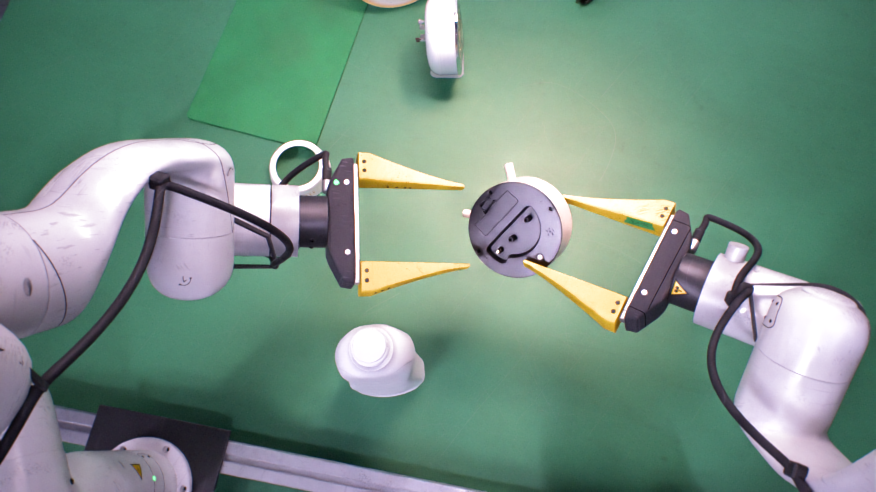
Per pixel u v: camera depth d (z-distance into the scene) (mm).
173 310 933
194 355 914
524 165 1013
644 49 1082
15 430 363
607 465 880
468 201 993
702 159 1022
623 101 1051
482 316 939
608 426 896
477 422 894
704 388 914
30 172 993
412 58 1068
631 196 1001
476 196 996
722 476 879
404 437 886
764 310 585
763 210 998
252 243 636
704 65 1075
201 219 545
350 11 1088
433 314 939
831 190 1011
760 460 886
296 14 1084
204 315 931
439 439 886
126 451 752
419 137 1024
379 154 1014
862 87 1068
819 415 515
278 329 927
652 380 916
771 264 972
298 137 1016
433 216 984
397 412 896
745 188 1009
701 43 1088
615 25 1095
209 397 897
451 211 987
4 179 989
